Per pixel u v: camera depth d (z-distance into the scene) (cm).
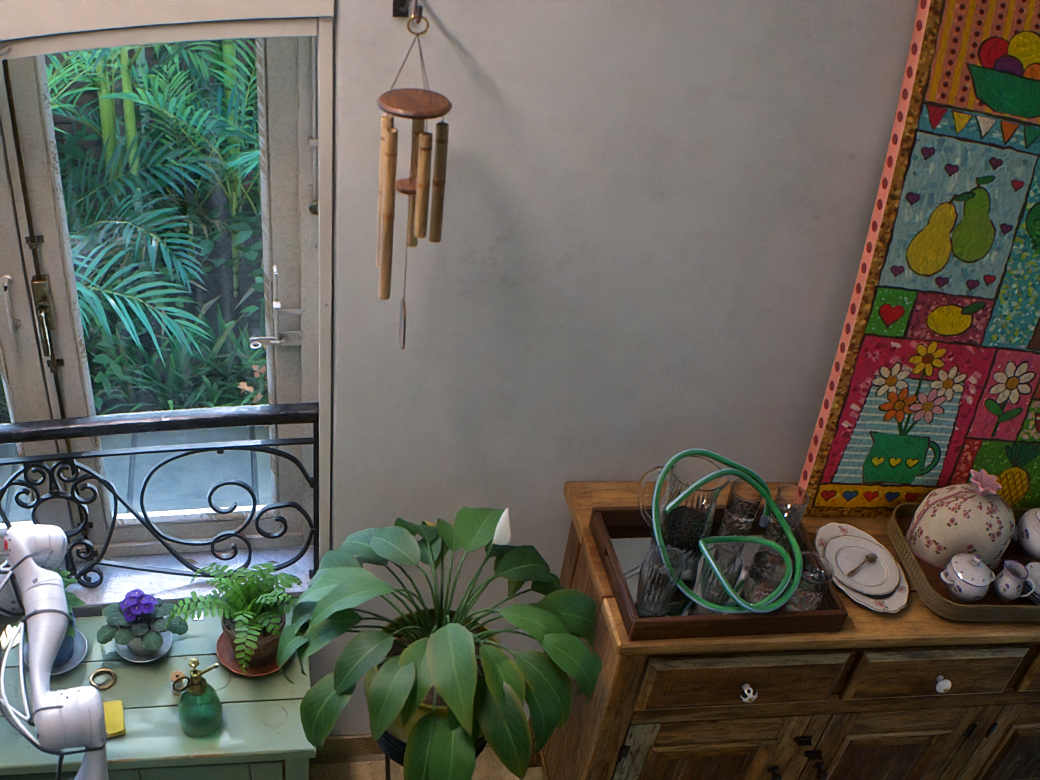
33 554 183.9
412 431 218.2
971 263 177.5
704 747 232.7
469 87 161.6
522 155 171.7
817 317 197.6
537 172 174.2
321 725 187.6
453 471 226.7
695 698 217.2
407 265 188.4
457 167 173.3
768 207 178.7
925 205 169.2
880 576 211.5
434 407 213.7
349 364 204.8
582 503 225.3
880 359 194.5
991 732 237.1
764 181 174.6
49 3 145.1
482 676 181.3
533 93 162.5
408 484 228.9
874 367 195.9
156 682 238.4
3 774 227.6
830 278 190.3
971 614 203.3
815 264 188.0
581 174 174.5
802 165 171.5
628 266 189.3
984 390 199.2
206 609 226.4
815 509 222.4
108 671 239.3
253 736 229.6
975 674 216.3
